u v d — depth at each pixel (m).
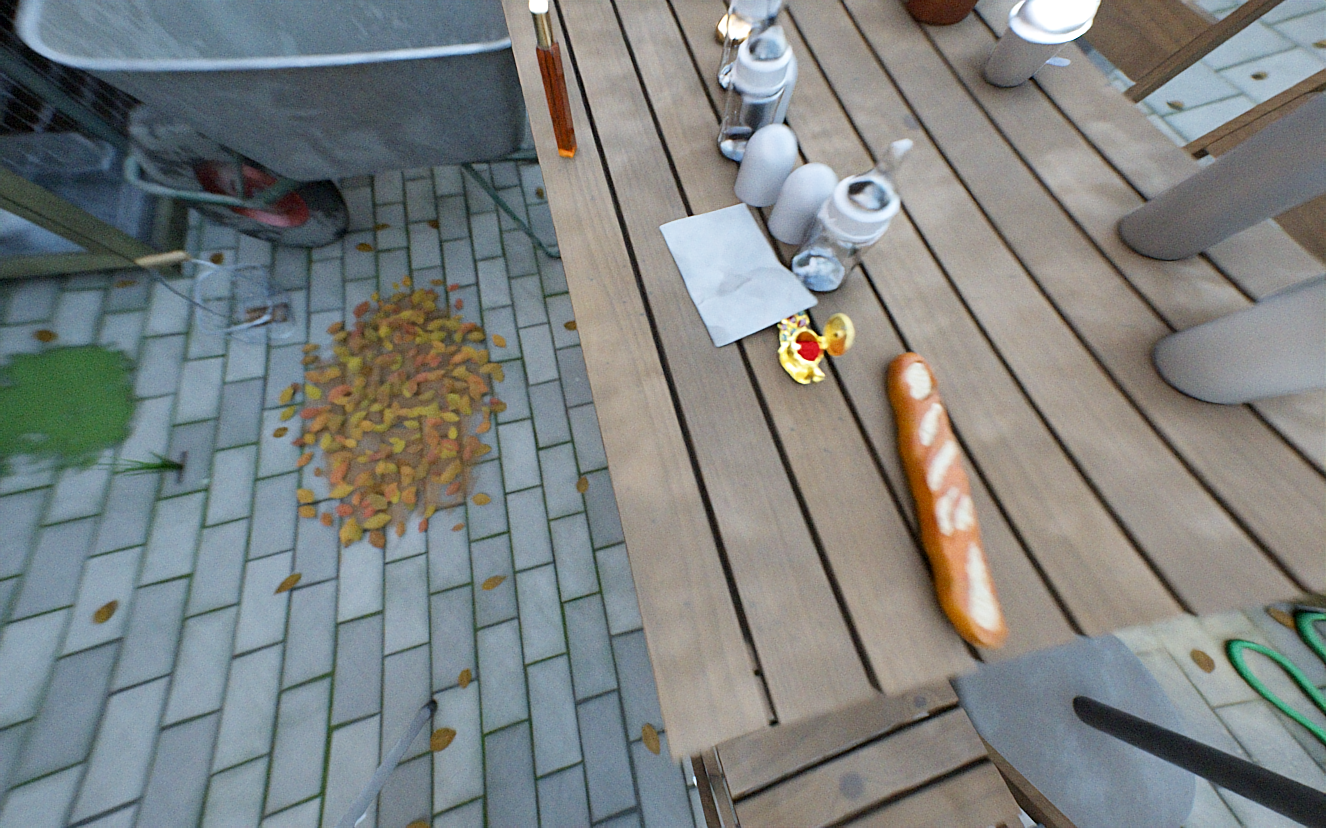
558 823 0.808
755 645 0.281
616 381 0.353
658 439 0.334
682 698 0.269
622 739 0.854
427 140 0.896
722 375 0.356
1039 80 0.498
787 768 0.484
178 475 1.040
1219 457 0.335
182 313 1.208
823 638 0.283
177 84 0.710
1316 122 0.319
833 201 0.316
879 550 0.305
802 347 0.340
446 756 0.844
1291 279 0.395
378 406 1.099
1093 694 0.830
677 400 0.357
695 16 0.544
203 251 1.293
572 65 0.538
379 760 0.844
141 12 0.837
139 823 0.818
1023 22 0.449
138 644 0.915
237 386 1.130
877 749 0.492
